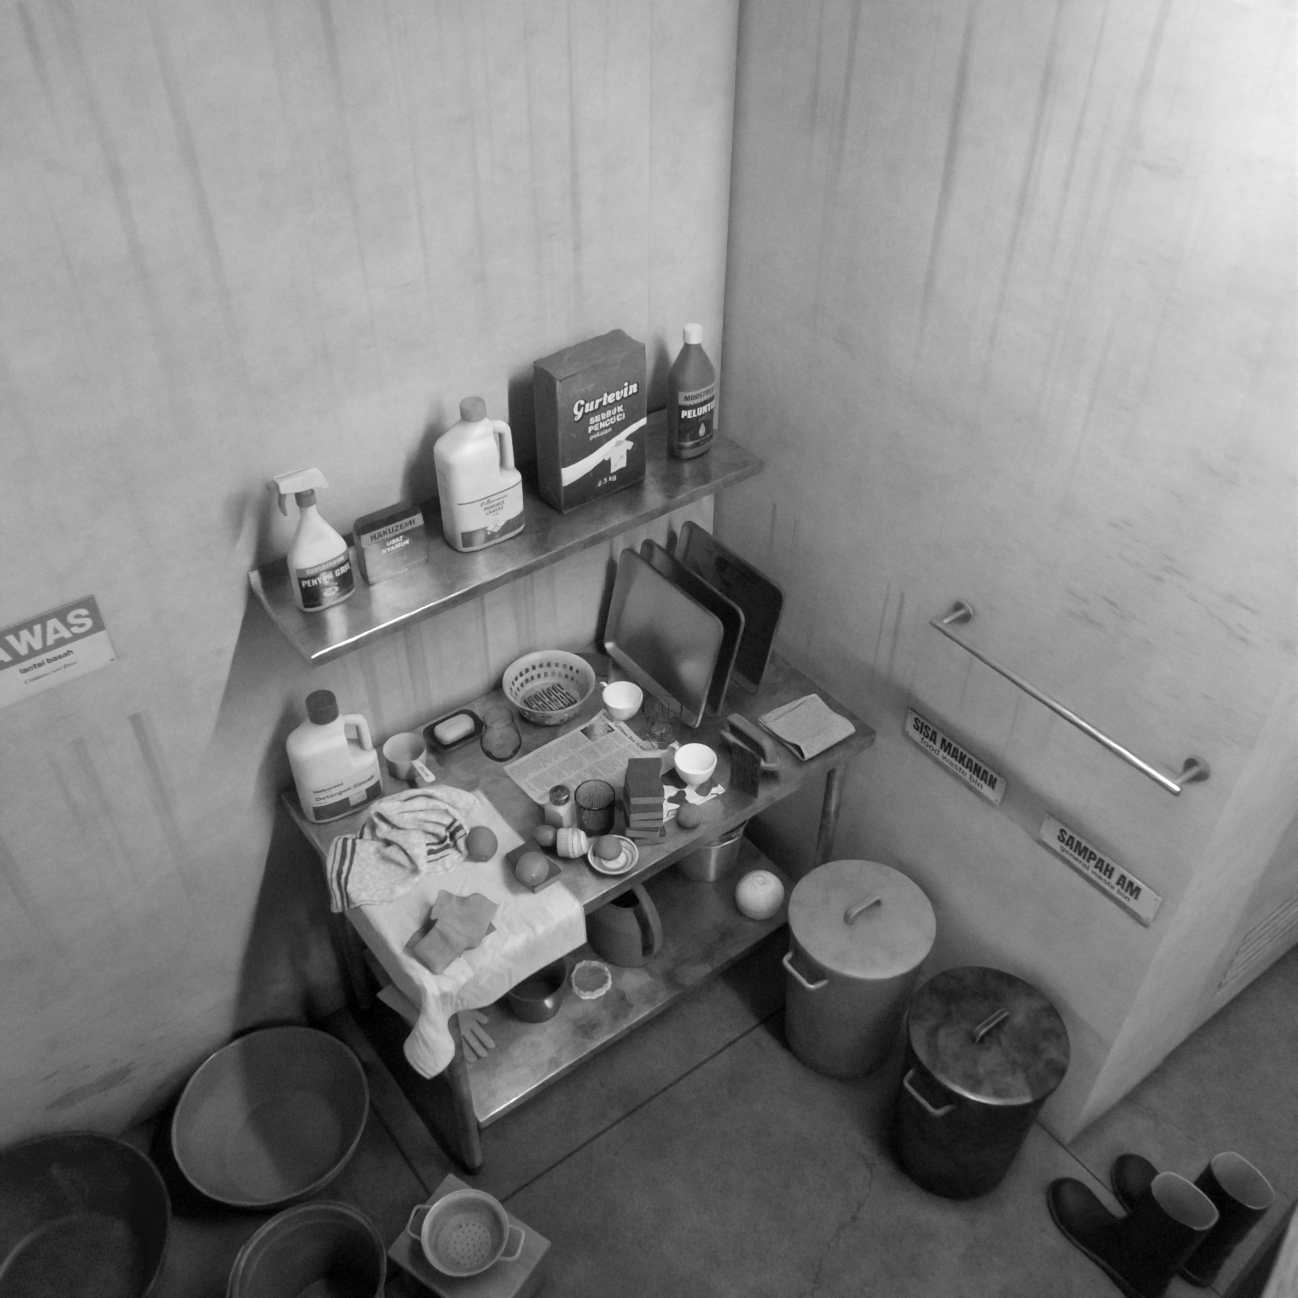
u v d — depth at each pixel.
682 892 3.130
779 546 2.809
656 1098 2.959
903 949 2.705
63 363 1.861
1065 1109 2.804
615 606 2.836
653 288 2.478
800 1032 2.949
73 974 2.540
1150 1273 2.531
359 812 2.564
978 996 2.612
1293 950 3.257
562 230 2.266
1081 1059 2.683
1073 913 2.509
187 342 1.958
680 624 2.688
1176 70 1.651
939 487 2.324
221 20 1.734
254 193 1.893
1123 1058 2.714
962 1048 2.524
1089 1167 2.831
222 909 2.696
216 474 2.114
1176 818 2.185
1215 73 1.612
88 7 1.630
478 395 2.355
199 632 2.269
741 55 2.282
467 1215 2.545
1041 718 2.355
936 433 2.274
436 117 2.002
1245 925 2.741
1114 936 2.439
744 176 2.407
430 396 2.291
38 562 2.009
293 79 1.836
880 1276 2.658
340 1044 2.892
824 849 2.981
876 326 2.286
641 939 2.904
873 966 2.676
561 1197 2.786
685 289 2.530
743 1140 2.882
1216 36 1.592
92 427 1.941
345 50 1.858
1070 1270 2.665
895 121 2.060
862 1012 2.774
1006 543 2.245
